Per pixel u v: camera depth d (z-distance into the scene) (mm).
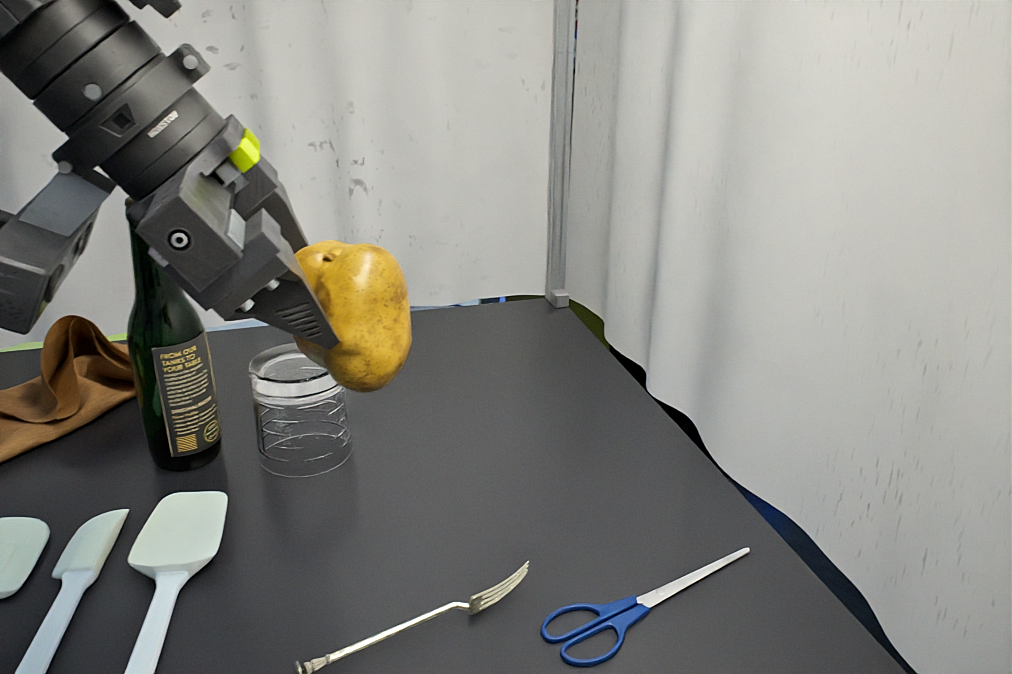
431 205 984
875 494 543
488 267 1049
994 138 415
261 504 655
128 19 351
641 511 650
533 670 503
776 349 622
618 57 846
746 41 620
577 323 992
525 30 940
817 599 561
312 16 878
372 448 732
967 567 456
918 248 482
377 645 520
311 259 412
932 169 466
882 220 512
